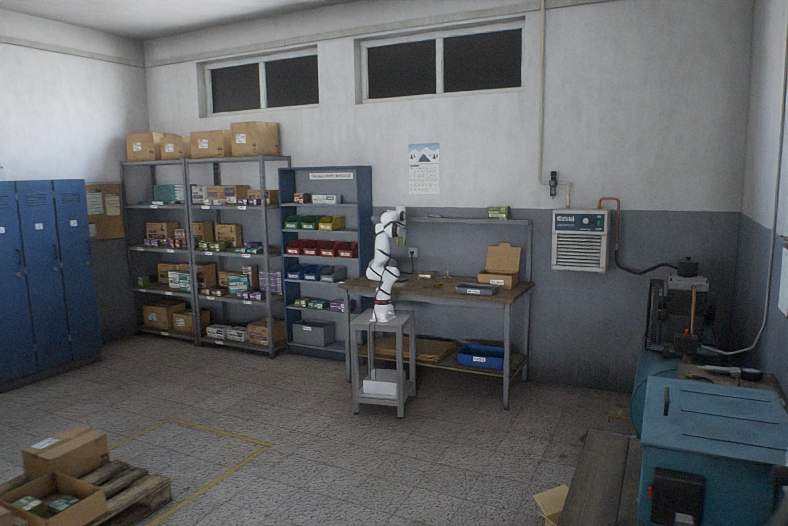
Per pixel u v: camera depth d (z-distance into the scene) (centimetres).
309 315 579.4
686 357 280.7
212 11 524.5
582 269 419.8
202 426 403.0
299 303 555.9
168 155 585.3
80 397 458.0
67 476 283.4
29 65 515.9
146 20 546.9
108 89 593.4
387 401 411.4
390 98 518.1
